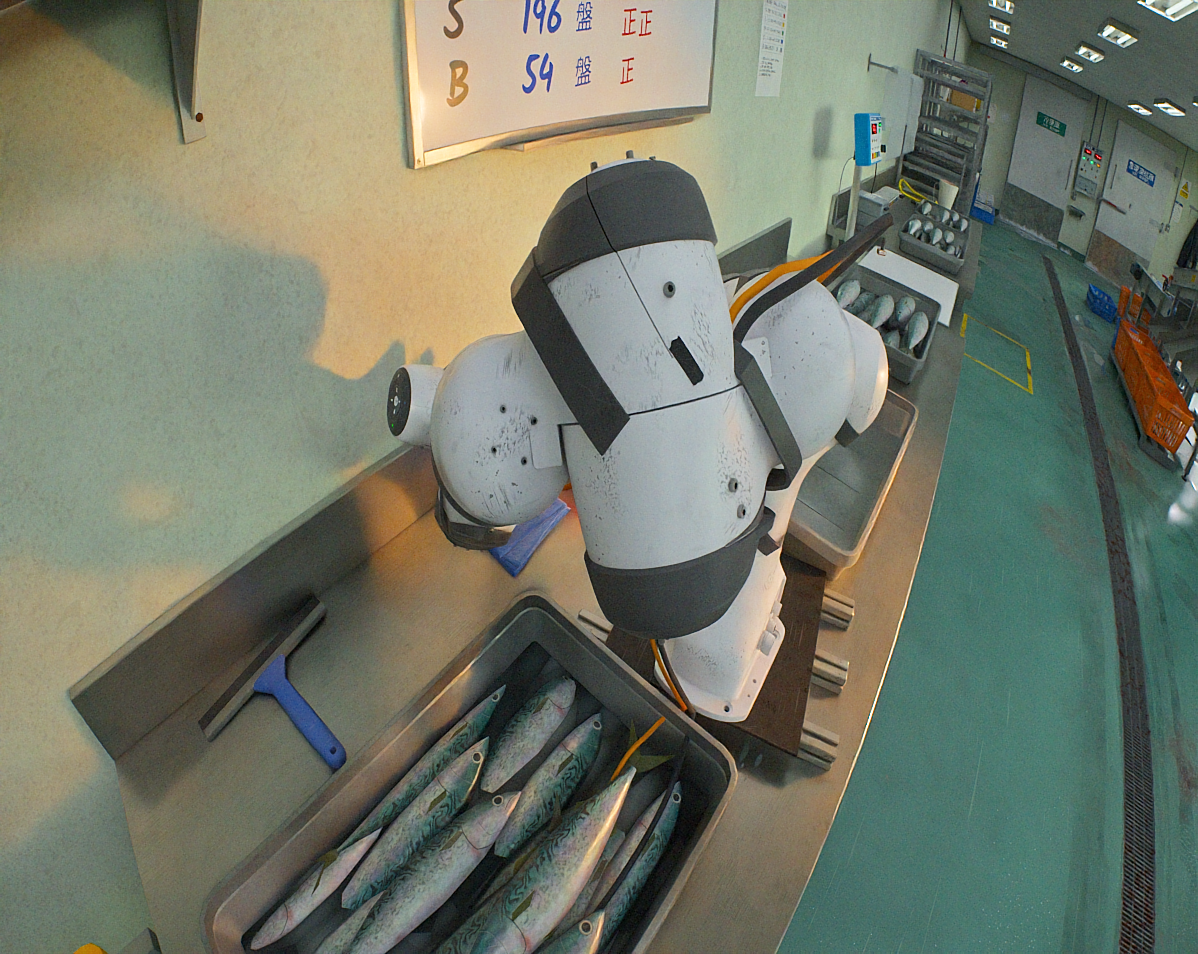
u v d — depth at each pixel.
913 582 2.018
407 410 0.620
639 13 0.932
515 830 0.565
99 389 0.458
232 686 0.662
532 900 0.461
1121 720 1.438
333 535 0.789
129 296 0.460
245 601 0.688
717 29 1.179
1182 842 1.027
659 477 0.259
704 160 1.336
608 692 0.680
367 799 0.566
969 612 1.894
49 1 0.276
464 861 0.521
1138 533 2.201
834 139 2.160
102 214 0.406
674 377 0.253
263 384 0.642
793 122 1.727
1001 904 1.116
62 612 0.469
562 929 0.486
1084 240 7.032
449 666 0.643
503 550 0.873
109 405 0.474
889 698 1.652
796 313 0.288
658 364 0.252
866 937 1.138
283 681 0.666
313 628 0.756
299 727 0.624
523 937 0.440
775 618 0.742
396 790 0.574
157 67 0.400
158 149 0.435
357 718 0.663
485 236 0.870
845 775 0.620
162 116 0.425
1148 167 5.541
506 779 0.610
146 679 0.575
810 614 0.759
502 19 0.714
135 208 0.435
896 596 0.828
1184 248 5.400
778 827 0.581
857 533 0.926
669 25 1.012
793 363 0.287
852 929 1.159
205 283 0.534
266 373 0.641
